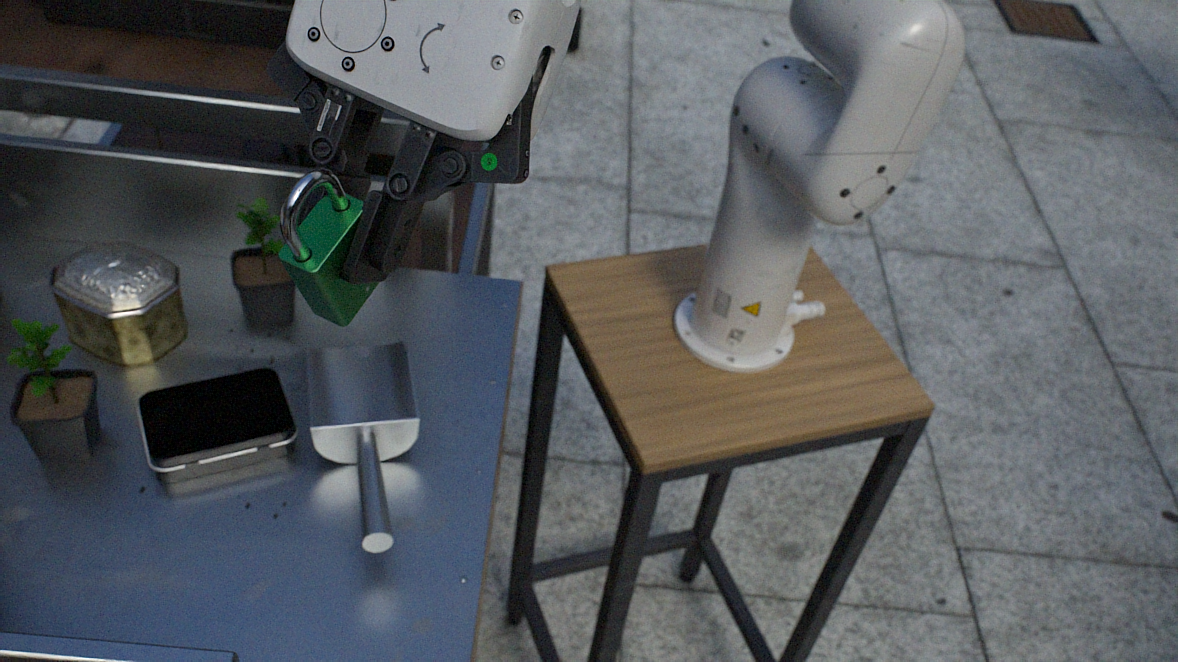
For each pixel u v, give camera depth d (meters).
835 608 1.747
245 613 0.672
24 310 0.846
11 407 0.709
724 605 1.727
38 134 2.462
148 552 0.697
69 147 0.849
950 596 1.791
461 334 0.884
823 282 1.205
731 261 1.011
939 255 2.517
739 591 1.594
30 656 0.534
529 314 2.197
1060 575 1.852
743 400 1.051
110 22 0.944
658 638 1.668
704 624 1.696
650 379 1.057
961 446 2.058
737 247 0.998
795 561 1.809
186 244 0.911
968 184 2.765
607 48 3.089
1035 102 3.145
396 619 0.681
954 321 2.340
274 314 0.855
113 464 0.745
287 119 0.891
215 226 0.896
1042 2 3.698
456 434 0.802
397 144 0.904
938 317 2.344
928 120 0.840
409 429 0.757
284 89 0.435
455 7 0.391
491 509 0.756
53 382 0.739
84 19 0.943
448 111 0.400
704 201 2.570
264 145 1.500
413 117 0.408
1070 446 2.092
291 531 0.721
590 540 1.793
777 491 1.919
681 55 3.108
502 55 0.391
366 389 0.823
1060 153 2.938
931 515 1.919
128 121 0.897
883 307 2.347
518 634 1.646
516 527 1.501
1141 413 2.186
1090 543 1.914
